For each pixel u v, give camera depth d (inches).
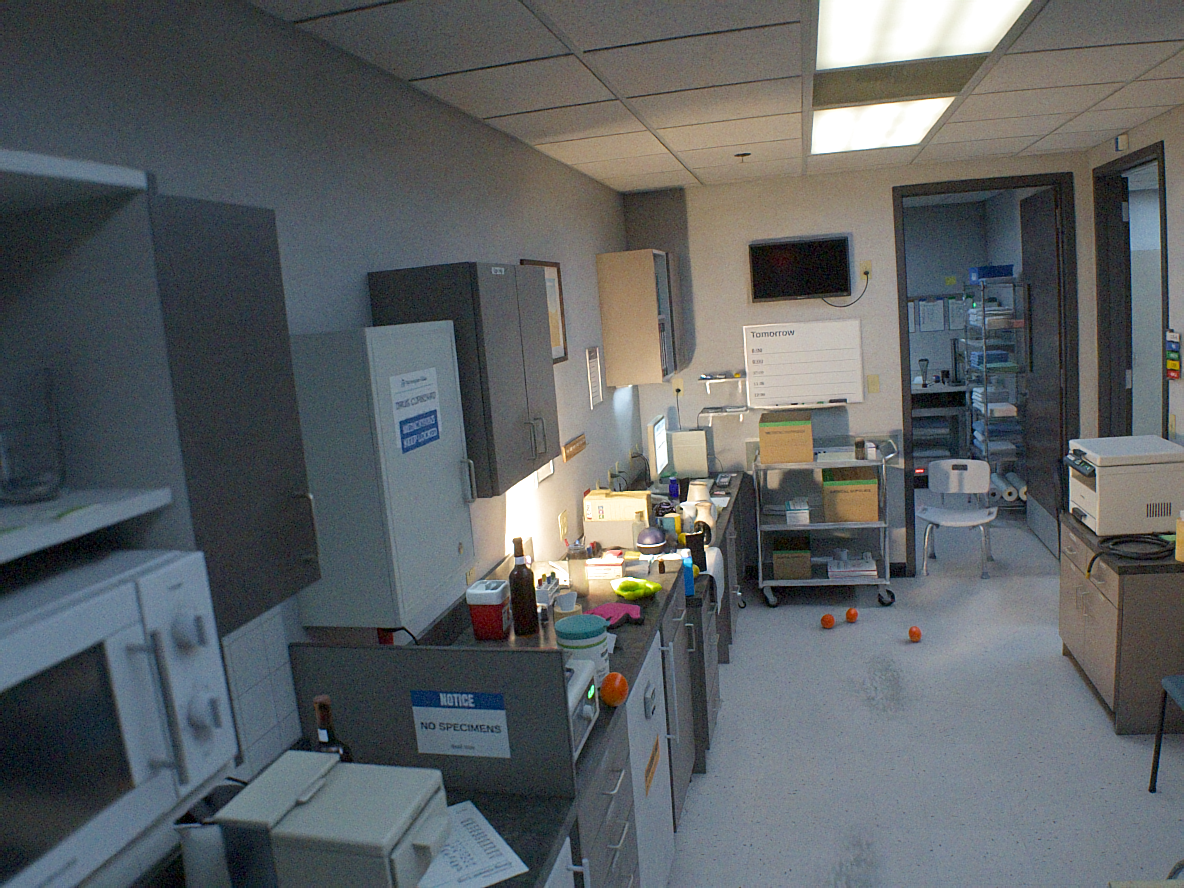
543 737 67.35
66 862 29.97
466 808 67.03
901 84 126.96
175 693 36.48
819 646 180.42
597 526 162.05
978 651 169.26
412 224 99.37
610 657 94.70
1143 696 129.57
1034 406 235.49
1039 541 234.53
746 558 226.73
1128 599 128.04
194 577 38.21
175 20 60.90
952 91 124.80
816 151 173.42
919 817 117.45
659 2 77.96
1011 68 110.40
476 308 86.28
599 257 187.09
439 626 99.40
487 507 118.25
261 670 67.74
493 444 88.11
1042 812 114.55
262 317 50.99
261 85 71.39
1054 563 215.41
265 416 50.88
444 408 82.26
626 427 209.60
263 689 67.81
